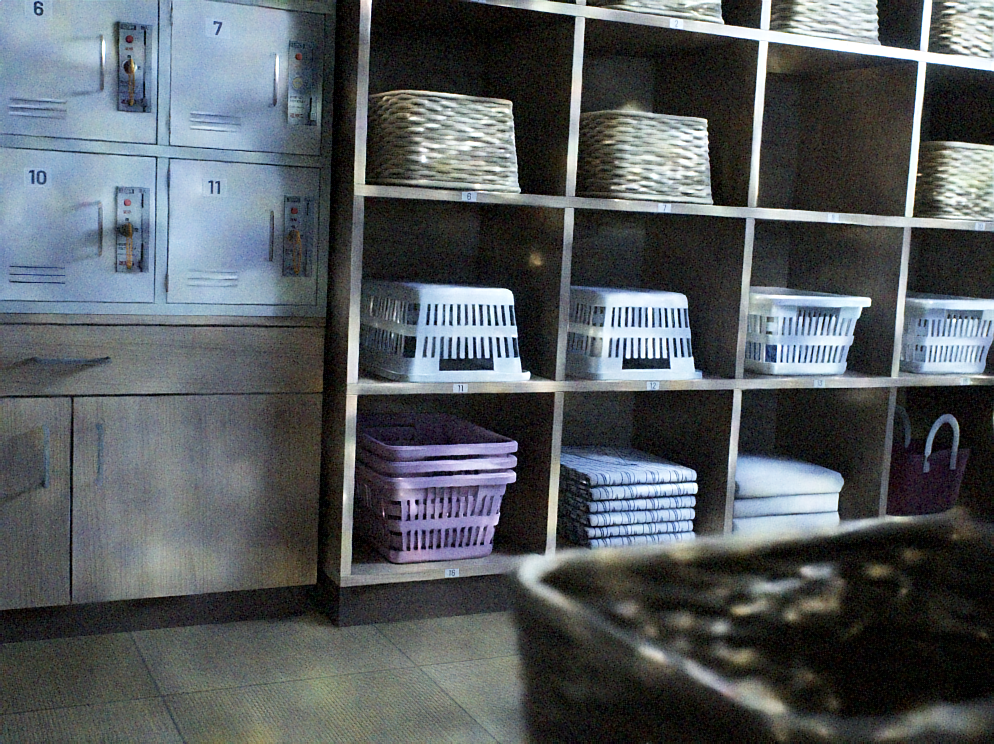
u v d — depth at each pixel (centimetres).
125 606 232.2
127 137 217.5
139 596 229.1
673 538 272.0
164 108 219.5
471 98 238.0
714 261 276.6
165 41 218.1
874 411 294.0
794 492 284.3
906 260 286.2
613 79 293.9
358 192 228.3
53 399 218.1
